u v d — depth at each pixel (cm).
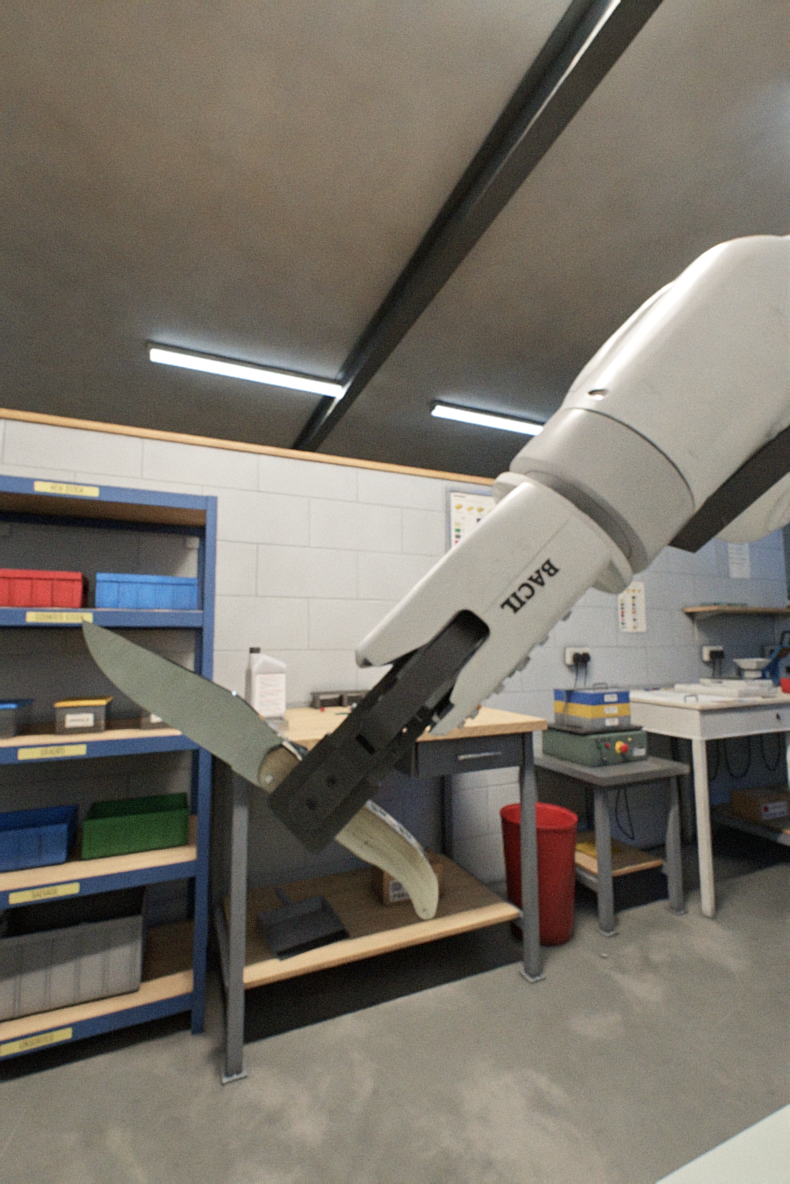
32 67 183.2
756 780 331.6
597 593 291.6
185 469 209.3
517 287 298.1
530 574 18.6
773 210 245.6
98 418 468.7
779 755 336.8
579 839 250.7
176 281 291.9
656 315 21.6
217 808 196.3
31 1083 136.2
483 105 196.9
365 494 240.0
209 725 21.9
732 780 322.6
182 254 271.6
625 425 20.0
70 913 173.6
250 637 213.7
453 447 542.5
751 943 197.7
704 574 329.0
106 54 179.3
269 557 219.7
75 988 148.2
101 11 167.1
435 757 169.7
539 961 178.5
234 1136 121.3
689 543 24.4
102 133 207.1
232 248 267.7
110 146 212.5
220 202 239.7
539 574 18.6
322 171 224.2
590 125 204.8
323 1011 162.3
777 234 260.1
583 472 19.9
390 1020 158.3
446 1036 151.8
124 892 179.8
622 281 293.6
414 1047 147.7
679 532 23.9
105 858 158.3
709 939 200.5
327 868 217.9
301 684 220.4
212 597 165.8
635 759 231.0
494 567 18.7
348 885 204.3
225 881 201.8
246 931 172.1
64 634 187.6
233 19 169.4
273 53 179.2
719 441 19.9
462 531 258.8
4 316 322.3
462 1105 129.1
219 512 213.1
